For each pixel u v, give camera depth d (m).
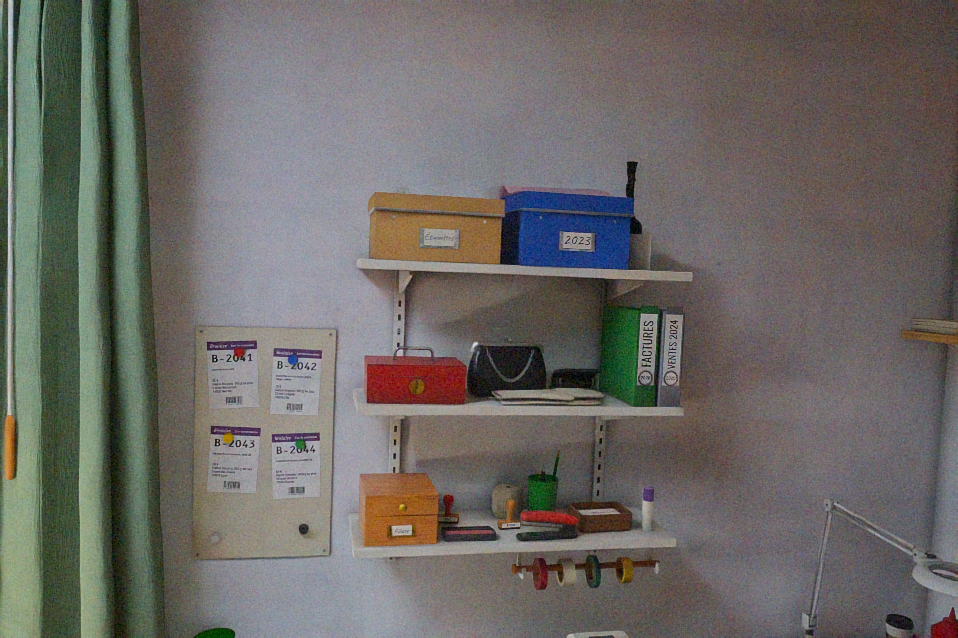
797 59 1.925
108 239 1.441
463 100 1.761
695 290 1.915
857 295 2.010
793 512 2.019
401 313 1.757
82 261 1.387
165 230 1.652
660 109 1.860
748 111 1.908
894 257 2.024
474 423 1.824
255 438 1.716
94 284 1.382
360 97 1.714
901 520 2.089
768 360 1.971
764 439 1.985
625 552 1.929
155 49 1.621
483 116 1.774
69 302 1.434
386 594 1.811
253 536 1.732
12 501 1.418
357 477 1.776
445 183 1.767
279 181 1.692
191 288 1.671
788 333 1.977
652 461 1.925
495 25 1.764
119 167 1.410
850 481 2.047
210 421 1.694
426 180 1.758
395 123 1.734
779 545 2.018
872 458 2.056
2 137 1.388
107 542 1.425
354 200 1.728
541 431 1.860
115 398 1.462
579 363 1.866
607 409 1.633
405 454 1.795
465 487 1.831
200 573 1.720
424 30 1.732
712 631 1.996
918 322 1.927
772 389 1.979
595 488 1.886
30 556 1.412
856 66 1.960
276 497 1.735
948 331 1.841
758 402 1.974
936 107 2.016
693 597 1.977
